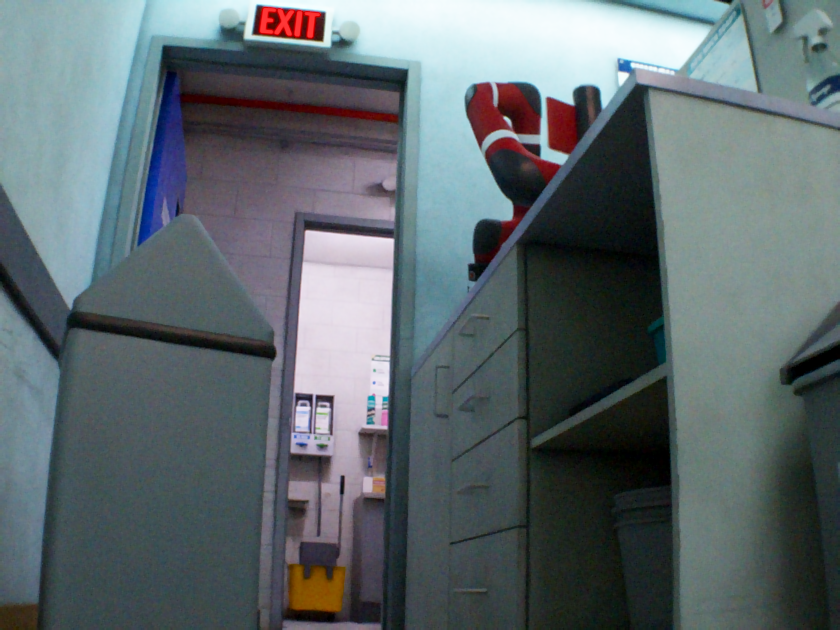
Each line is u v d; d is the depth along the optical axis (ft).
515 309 5.467
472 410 6.302
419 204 9.803
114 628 4.210
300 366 21.666
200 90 14.831
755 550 3.228
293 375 13.943
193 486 4.617
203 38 9.946
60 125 6.755
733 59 6.294
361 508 19.440
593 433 4.648
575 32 11.030
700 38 11.478
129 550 4.365
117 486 4.432
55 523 4.238
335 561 18.623
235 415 4.833
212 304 4.949
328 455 20.650
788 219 3.743
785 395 3.463
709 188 3.698
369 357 22.079
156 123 10.046
